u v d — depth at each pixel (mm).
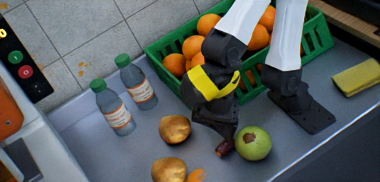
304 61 1684
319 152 1453
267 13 1696
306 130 1491
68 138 1791
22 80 1409
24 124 1459
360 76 1546
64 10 1727
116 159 1649
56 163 1507
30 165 1346
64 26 1743
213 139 1582
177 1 1872
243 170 1465
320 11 1663
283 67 1454
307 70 1668
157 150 1622
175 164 1477
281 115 1567
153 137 1667
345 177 1554
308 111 1530
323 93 1577
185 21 1908
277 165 1441
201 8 1917
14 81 1415
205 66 1375
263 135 1438
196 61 1626
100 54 1820
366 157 1563
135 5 1816
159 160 1507
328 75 1624
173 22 1891
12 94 1421
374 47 1612
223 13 1885
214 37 1369
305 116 1520
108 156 1669
